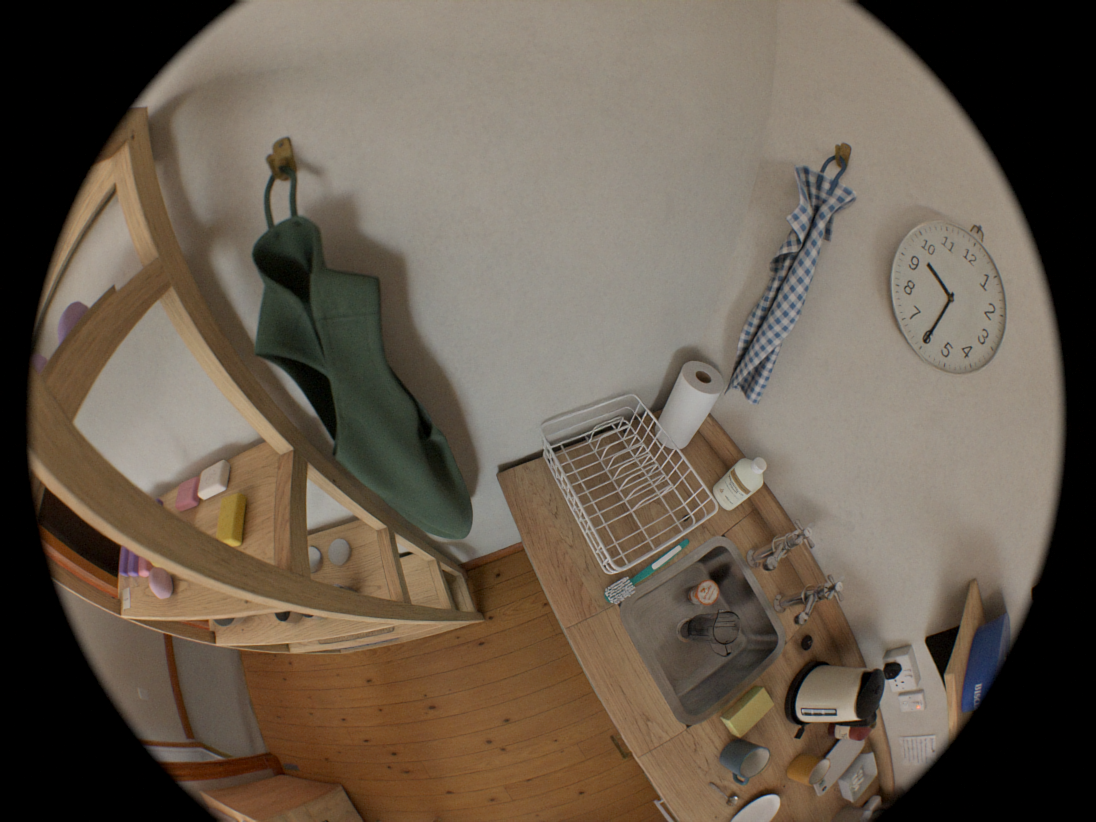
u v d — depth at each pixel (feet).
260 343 0.601
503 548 4.471
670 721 1.172
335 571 1.787
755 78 0.585
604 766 2.323
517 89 0.616
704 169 1.093
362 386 0.937
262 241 0.507
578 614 1.728
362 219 0.792
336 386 0.836
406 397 1.141
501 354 1.603
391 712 2.751
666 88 0.690
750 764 0.692
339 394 0.855
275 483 1.011
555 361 1.824
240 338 0.802
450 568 3.575
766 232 1.349
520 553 4.707
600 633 1.639
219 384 0.705
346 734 2.235
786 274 1.238
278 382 1.055
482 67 0.505
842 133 0.478
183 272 0.402
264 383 1.010
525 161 0.873
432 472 1.469
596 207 1.139
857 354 1.070
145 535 0.194
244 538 0.819
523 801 1.856
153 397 0.579
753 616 1.711
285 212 0.603
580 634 1.639
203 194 0.321
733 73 0.583
